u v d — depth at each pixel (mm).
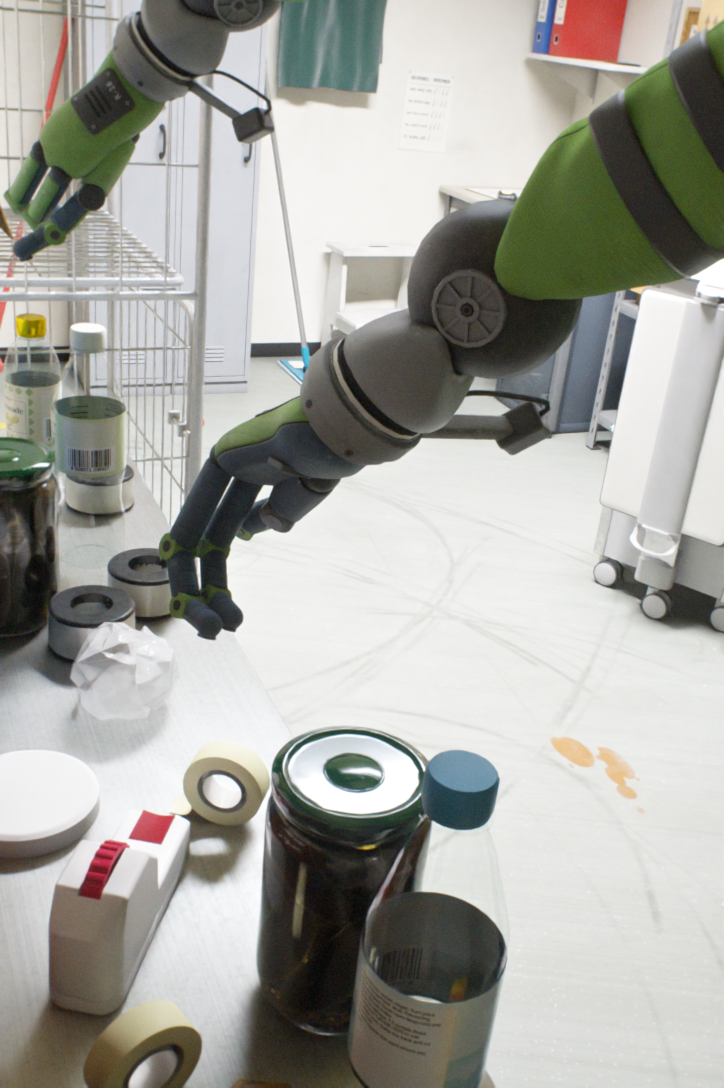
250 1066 583
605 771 2331
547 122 4797
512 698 2547
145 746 817
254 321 4671
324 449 537
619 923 1936
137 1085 548
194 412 2034
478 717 2463
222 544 642
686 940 1916
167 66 805
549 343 480
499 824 2142
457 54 4510
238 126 812
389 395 496
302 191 4507
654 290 2663
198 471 2087
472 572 3105
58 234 868
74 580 1030
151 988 621
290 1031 605
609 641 2831
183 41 773
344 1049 598
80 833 723
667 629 2920
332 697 2476
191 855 720
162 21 777
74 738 817
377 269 4787
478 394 551
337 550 3144
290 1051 593
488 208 473
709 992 1816
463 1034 483
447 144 4662
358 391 514
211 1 754
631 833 2158
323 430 525
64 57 3920
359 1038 504
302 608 2825
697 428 2685
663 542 2894
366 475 3669
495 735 2408
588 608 2981
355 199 4610
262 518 636
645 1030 1733
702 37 412
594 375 4180
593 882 2023
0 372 4229
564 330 482
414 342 480
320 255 4657
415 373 486
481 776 455
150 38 783
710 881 2057
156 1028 533
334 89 4378
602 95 4625
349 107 4432
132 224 3849
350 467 553
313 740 593
